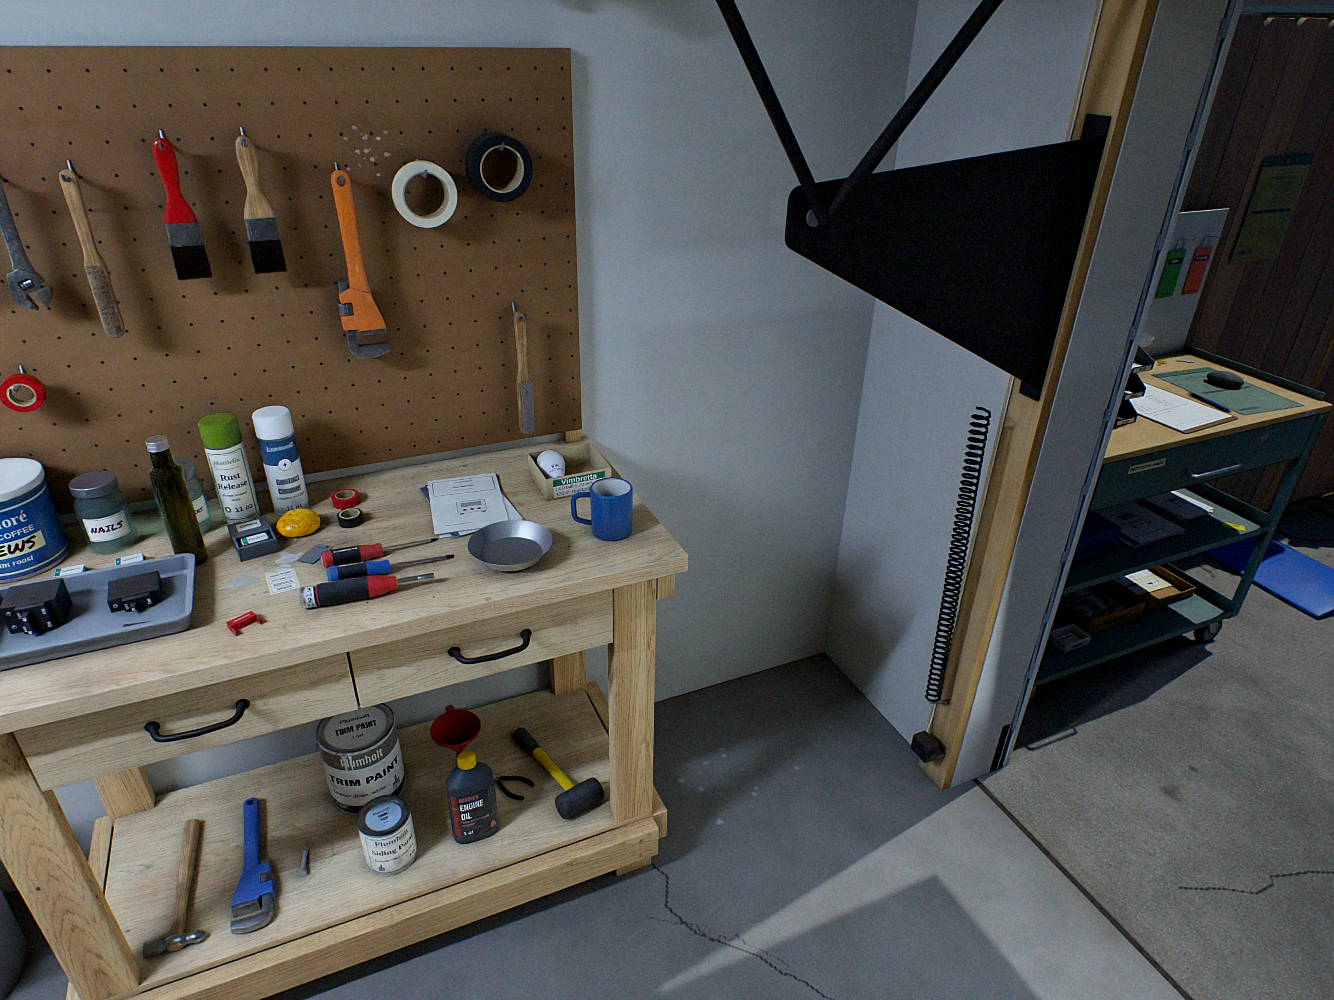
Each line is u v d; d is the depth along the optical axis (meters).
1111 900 1.943
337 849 1.808
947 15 1.746
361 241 1.557
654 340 1.931
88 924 1.435
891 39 1.827
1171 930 1.880
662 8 1.607
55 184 1.334
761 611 2.493
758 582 2.432
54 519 1.462
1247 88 2.349
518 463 1.842
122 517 1.495
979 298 1.489
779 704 2.489
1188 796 2.212
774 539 2.378
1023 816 2.148
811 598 2.557
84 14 1.274
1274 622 2.876
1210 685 2.592
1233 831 2.117
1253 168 2.509
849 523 2.431
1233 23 1.421
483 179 1.530
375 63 1.436
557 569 1.489
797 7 1.712
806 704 2.491
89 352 1.460
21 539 1.406
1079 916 1.907
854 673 2.557
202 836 1.830
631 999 1.728
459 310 1.690
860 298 2.113
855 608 2.485
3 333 1.396
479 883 1.764
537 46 1.550
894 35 1.825
